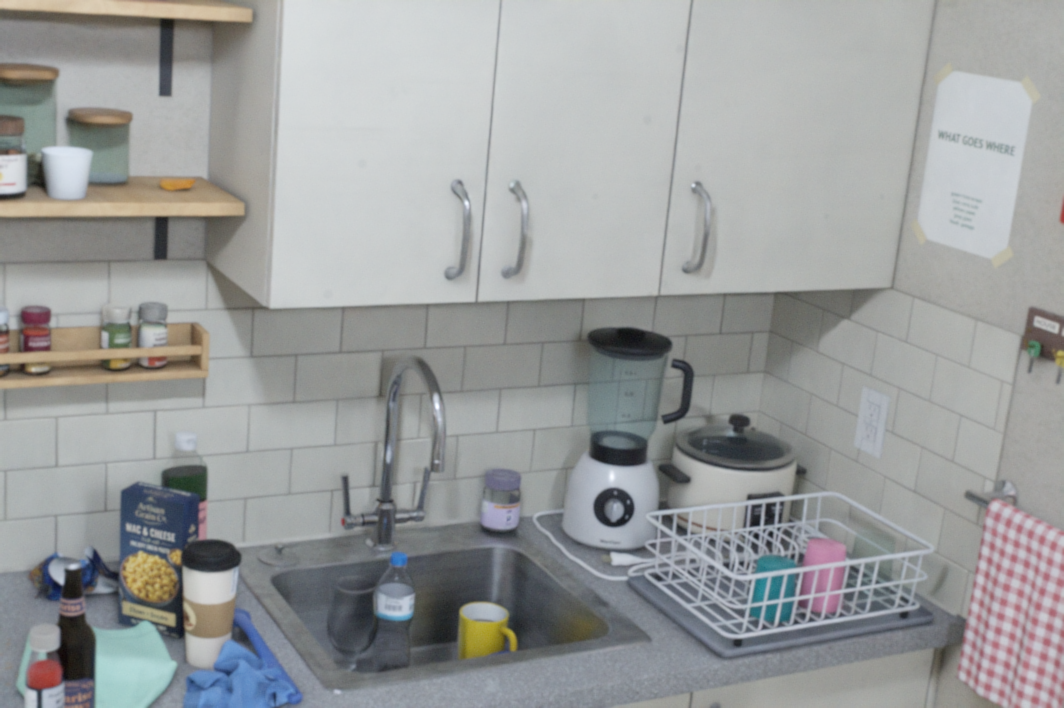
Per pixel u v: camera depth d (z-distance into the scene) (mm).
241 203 2156
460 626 2535
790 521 2874
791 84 2414
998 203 2404
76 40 2204
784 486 2720
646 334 2657
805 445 2855
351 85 2075
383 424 2527
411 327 2574
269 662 2102
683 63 2311
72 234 2277
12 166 2012
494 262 2253
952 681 2544
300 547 2547
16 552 2362
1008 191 2384
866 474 2705
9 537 2350
